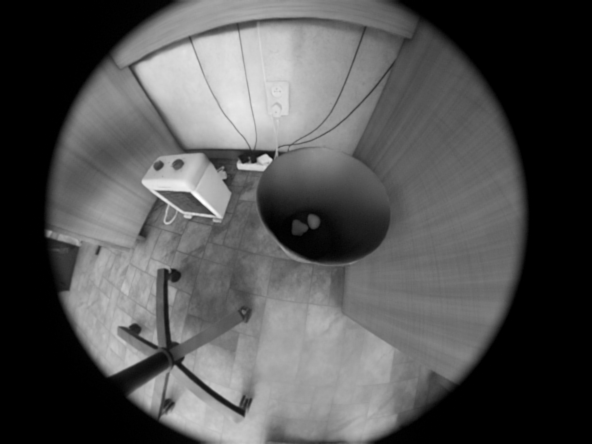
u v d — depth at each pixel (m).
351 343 0.321
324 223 0.498
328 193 0.394
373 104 0.327
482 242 0.072
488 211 0.069
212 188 0.402
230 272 0.426
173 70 0.275
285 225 0.495
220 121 0.477
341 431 0.178
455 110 0.094
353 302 0.317
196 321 0.347
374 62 0.223
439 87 0.108
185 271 0.420
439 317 0.097
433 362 0.078
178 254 0.447
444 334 0.082
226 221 0.508
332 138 0.486
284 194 0.375
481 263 0.069
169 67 0.264
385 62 0.214
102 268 0.391
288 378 0.278
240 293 0.397
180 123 0.483
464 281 0.082
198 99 0.385
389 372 0.260
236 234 0.485
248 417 0.210
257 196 0.221
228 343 0.324
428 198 0.151
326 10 0.126
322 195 0.415
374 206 0.252
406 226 0.193
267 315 0.368
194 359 0.289
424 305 0.123
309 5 0.123
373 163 0.331
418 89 0.148
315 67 0.273
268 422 0.204
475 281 0.071
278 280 0.417
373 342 0.315
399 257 0.197
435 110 0.125
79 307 0.283
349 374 0.274
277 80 0.322
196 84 0.331
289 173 0.320
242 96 0.378
